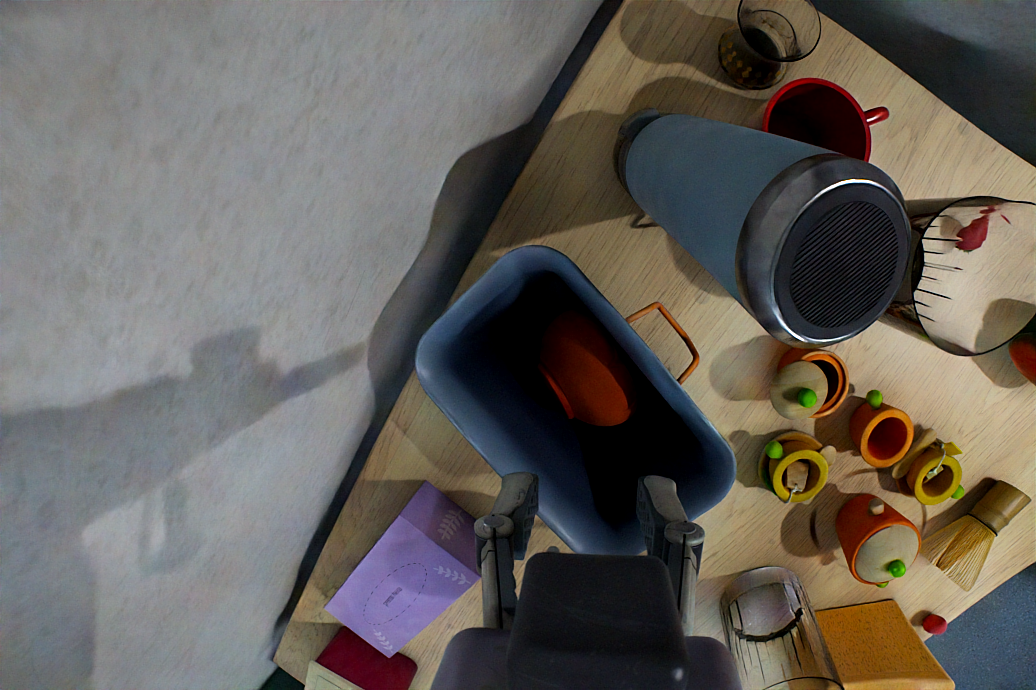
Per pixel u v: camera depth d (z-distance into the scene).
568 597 0.061
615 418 0.348
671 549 0.121
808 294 0.159
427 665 0.590
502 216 0.417
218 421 0.222
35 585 0.134
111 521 0.165
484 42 0.242
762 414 0.405
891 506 0.392
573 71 0.431
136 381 0.148
